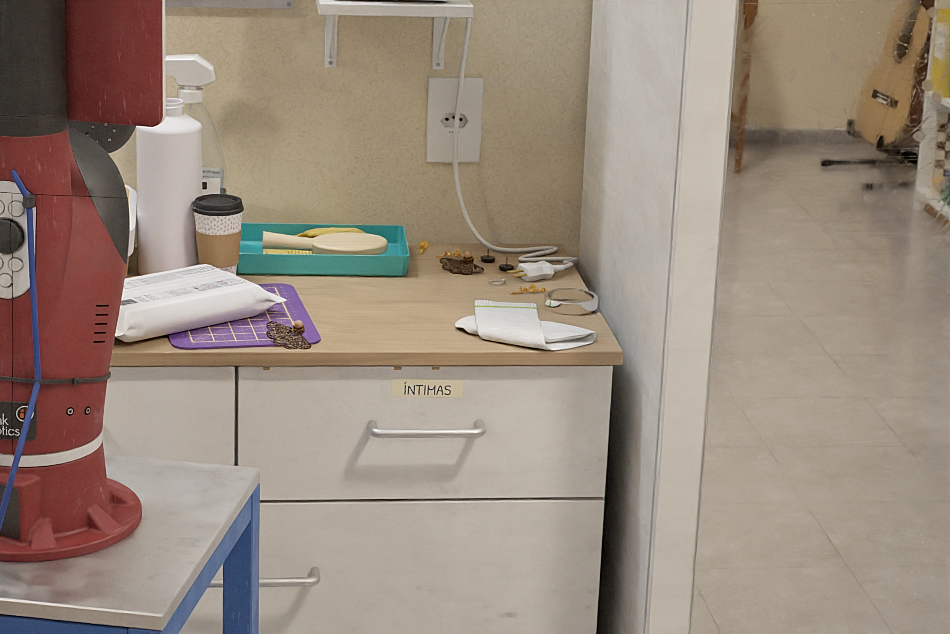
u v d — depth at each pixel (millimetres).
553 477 2597
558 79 2927
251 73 2874
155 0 1943
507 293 2748
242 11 2848
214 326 2564
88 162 2045
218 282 2597
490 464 2582
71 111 1988
